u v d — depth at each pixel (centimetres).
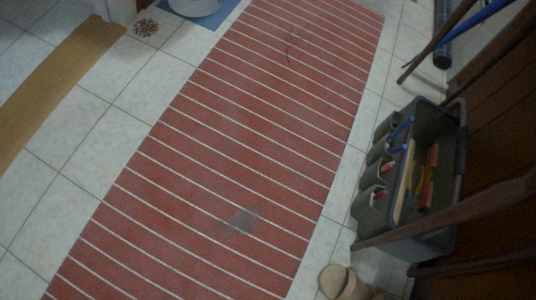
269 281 66.9
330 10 112.3
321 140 85.7
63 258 61.4
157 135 78.2
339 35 106.6
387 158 74.7
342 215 77.5
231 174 77.0
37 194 66.3
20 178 67.0
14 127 71.8
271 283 66.7
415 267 73.9
